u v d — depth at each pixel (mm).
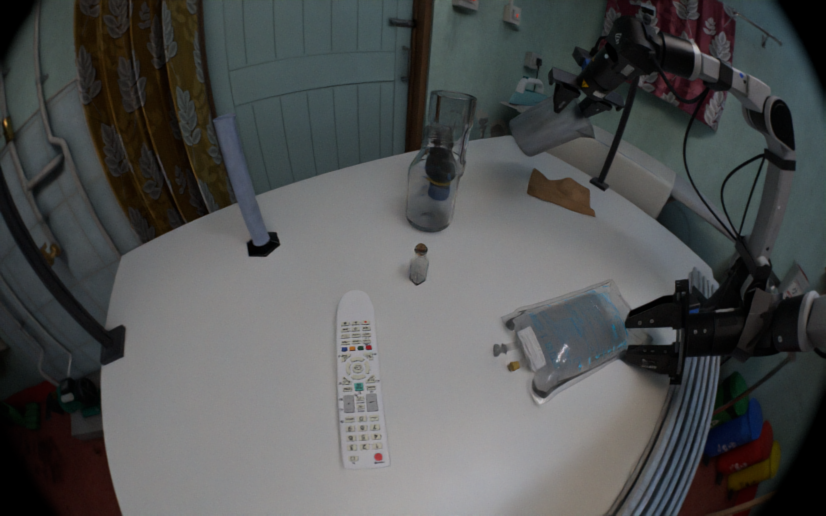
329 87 764
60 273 331
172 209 522
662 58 162
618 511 102
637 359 237
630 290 357
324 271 369
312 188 543
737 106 294
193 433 170
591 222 510
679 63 134
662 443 136
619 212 563
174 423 170
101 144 260
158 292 301
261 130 724
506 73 1024
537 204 544
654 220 560
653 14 262
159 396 187
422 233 444
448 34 762
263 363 255
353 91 820
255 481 153
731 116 344
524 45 956
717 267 588
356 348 262
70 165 255
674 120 617
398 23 708
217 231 423
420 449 202
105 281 508
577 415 215
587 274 386
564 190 589
